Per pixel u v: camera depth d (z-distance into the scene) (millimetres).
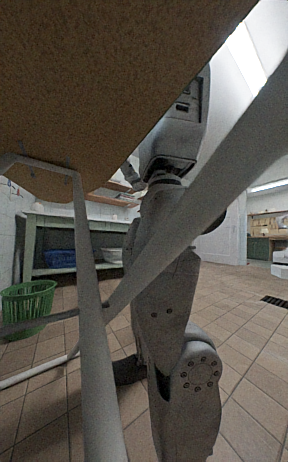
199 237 3014
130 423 297
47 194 572
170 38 124
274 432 288
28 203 1162
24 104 188
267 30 857
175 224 60
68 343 519
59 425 291
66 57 138
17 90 170
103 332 103
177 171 350
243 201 2501
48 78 157
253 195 3807
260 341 556
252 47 913
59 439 271
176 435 158
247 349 512
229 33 120
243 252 2450
